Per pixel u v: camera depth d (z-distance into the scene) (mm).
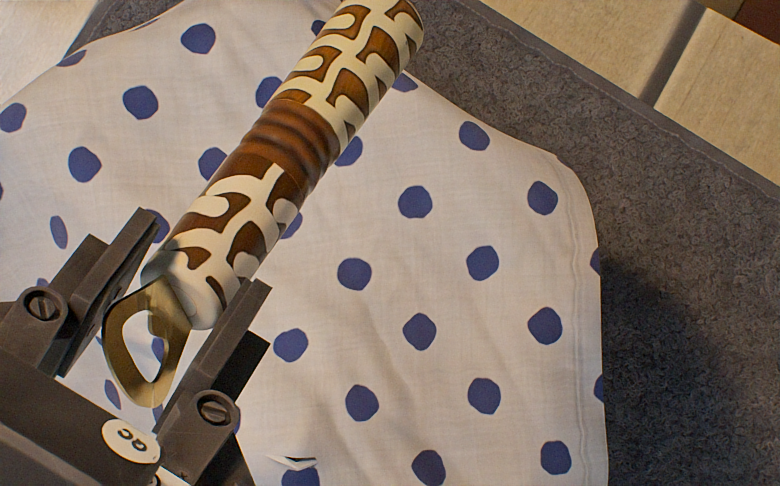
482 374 714
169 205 722
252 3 746
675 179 877
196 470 452
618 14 888
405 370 701
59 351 472
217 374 471
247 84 734
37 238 753
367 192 723
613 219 875
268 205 520
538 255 727
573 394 723
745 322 870
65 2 891
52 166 729
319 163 537
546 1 889
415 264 716
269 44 736
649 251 874
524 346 721
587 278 731
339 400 683
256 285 496
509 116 880
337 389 683
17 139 731
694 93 885
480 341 716
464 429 709
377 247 715
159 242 716
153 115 731
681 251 874
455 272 719
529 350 721
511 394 717
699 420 866
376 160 726
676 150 878
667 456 865
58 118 725
